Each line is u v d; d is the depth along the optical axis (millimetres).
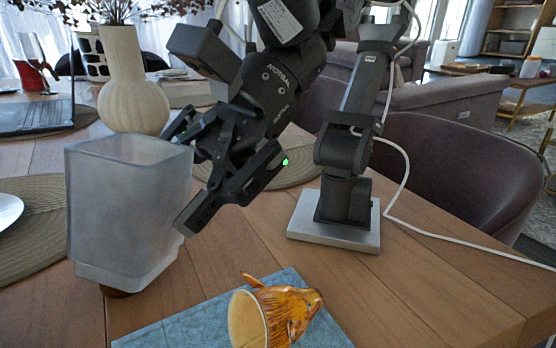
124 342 422
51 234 608
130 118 908
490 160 907
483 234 612
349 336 429
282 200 704
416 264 541
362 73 584
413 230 617
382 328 440
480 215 903
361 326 442
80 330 444
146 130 945
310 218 616
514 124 3307
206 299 483
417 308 468
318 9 308
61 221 641
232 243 582
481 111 2386
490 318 460
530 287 509
